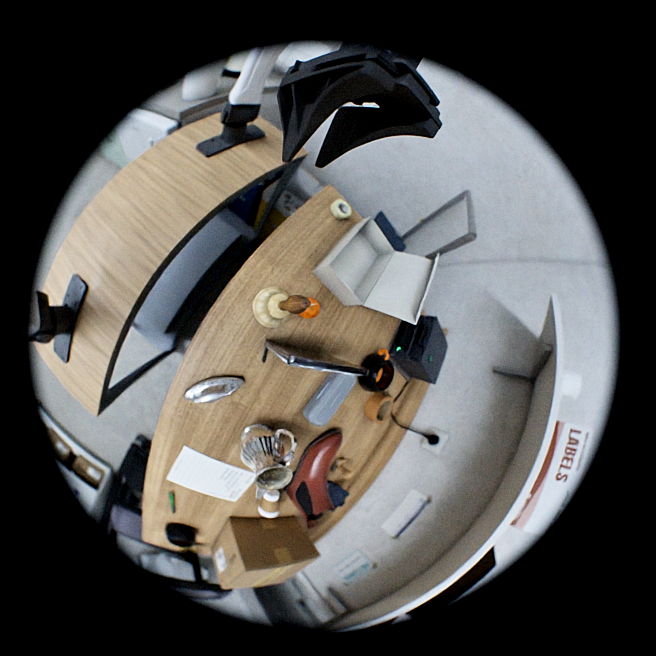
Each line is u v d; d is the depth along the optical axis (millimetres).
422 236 776
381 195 683
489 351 466
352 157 538
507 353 400
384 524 358
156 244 207
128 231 158
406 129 56
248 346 316
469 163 280
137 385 691
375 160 507
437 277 857
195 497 244
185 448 245
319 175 718
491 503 166
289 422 380
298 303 199
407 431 564
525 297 390
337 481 510
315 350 396
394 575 160
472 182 343
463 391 484
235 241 805
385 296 361
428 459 438
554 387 125
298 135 74
